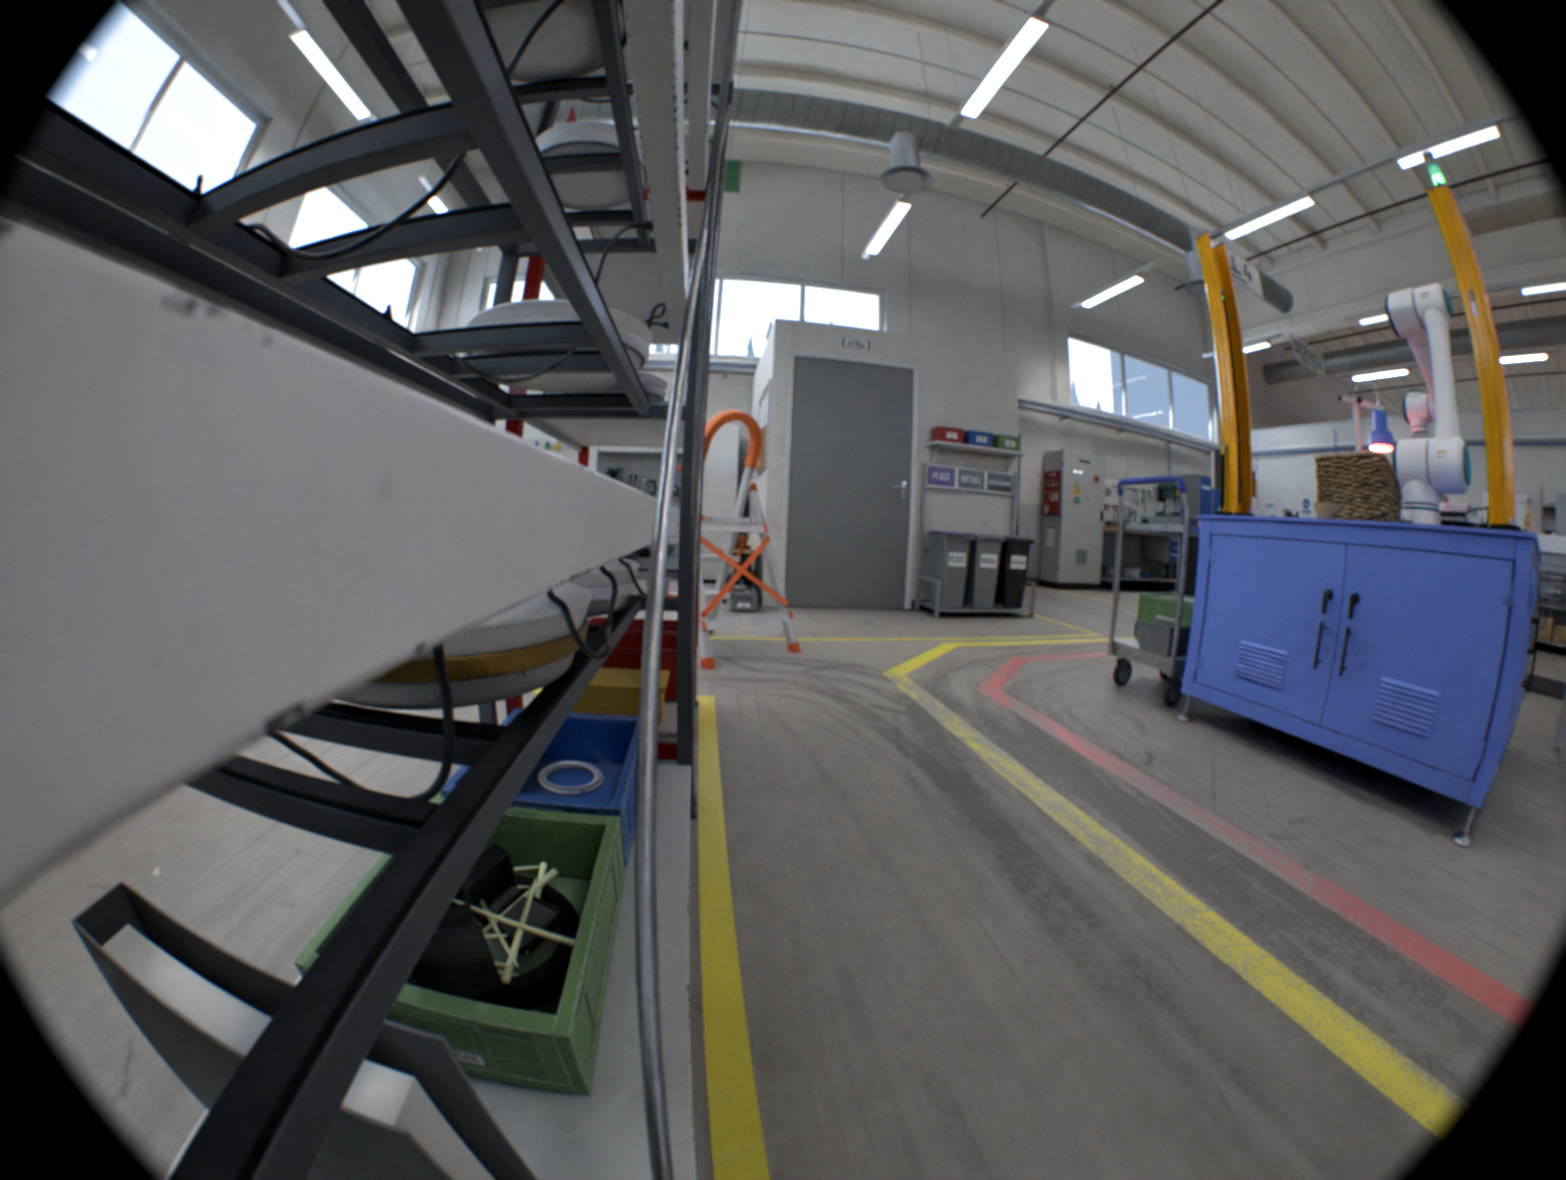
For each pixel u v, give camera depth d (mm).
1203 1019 422
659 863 767
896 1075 469
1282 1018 344
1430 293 731
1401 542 786
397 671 326
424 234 301
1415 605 731
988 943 725
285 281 287
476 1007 310
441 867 196
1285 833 821
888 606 4577
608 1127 286
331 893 620
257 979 122
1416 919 333
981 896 863
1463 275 383
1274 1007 374
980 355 4493
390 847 218
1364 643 914
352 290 3817
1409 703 715
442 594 96
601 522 272
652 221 565
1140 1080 362
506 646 387
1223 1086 287
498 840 654
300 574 51
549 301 681
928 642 3246
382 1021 111
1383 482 964
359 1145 79
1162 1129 268
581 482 221
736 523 2824
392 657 75
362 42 281
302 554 51
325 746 1151
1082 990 569
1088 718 1831
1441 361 764
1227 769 1235
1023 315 6800
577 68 486
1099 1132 303
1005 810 1197
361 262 302
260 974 122
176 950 110
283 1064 58
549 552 177
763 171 6111
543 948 515
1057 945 689
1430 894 358
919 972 673
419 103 451
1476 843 363
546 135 695
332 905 592
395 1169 83
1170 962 570
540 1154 235
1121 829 1032
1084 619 4257
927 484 4494
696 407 619
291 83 1675
